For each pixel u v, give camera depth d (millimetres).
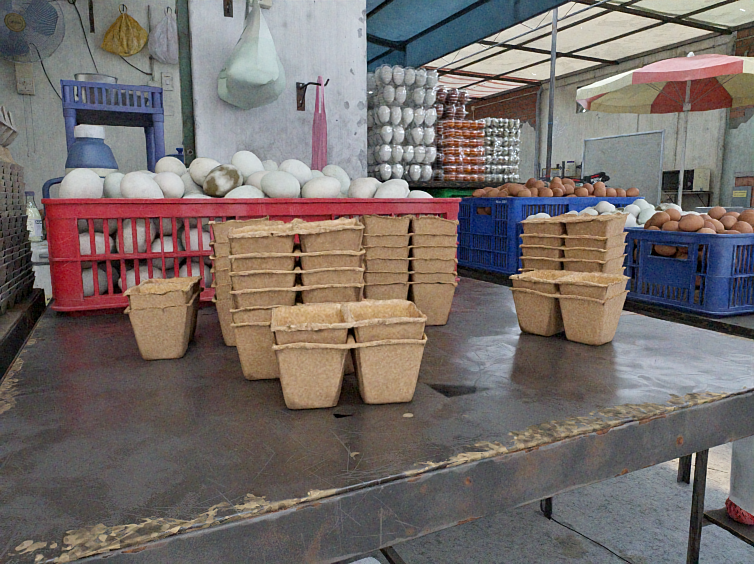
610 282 577
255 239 427
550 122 5367
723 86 5285
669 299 1343
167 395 418
